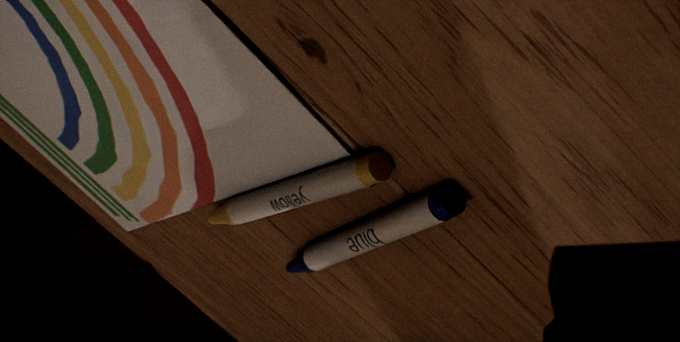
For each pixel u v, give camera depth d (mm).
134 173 340
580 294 68
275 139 276
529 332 286
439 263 283
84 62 299
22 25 302
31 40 306
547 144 221
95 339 66
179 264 383
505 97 217
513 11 197
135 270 71
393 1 212
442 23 210
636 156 210
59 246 637
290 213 307
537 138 222
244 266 353
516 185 238
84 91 313
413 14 212
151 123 306
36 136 359
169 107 293
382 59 229
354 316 338
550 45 199
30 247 623
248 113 273
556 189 232
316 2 226
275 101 262
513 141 227
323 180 268
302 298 349
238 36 250
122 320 68
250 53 252
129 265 72
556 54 200
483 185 245
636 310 66
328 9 225
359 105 247
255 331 394
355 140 259
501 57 208
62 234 2731
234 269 360
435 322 311
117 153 335
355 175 256
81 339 66
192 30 257
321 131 262
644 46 187
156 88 289
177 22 258
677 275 68
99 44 287
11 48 317
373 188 272
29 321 67
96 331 66
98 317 67
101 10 273
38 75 321
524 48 203
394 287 308
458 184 250
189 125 295
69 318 67
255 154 288
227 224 335
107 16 273
